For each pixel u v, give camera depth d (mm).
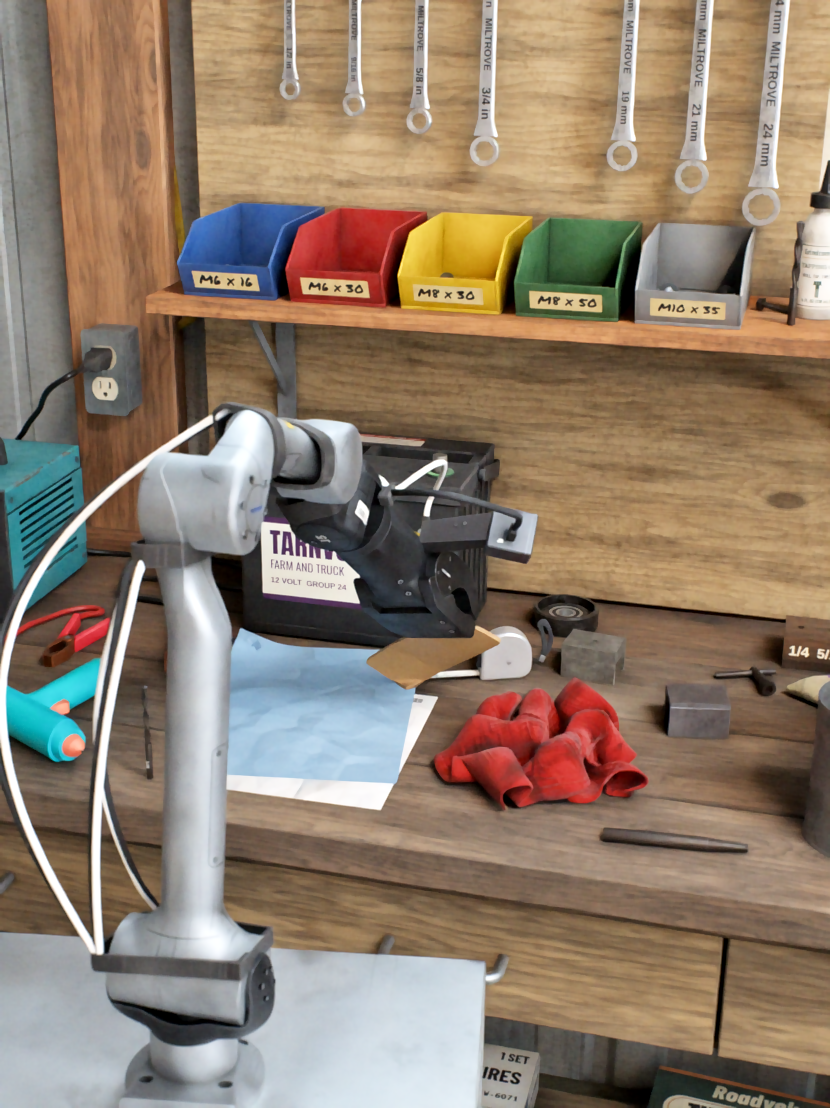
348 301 1607
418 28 1642
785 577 1776
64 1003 1253
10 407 2028
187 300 1633
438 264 1723
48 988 1271
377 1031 1223
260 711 1574
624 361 1736
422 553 1408
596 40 1623
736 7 1576
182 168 1850
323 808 1396
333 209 1763
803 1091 2080
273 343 1840
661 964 1375
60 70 1807
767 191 1594
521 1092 1972
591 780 1431
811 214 1537
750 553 1777
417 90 1663
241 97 1745
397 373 1812
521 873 1311
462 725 1550
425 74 1656
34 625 1770
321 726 1543
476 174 1706
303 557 1709
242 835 1374
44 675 1652
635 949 1376
